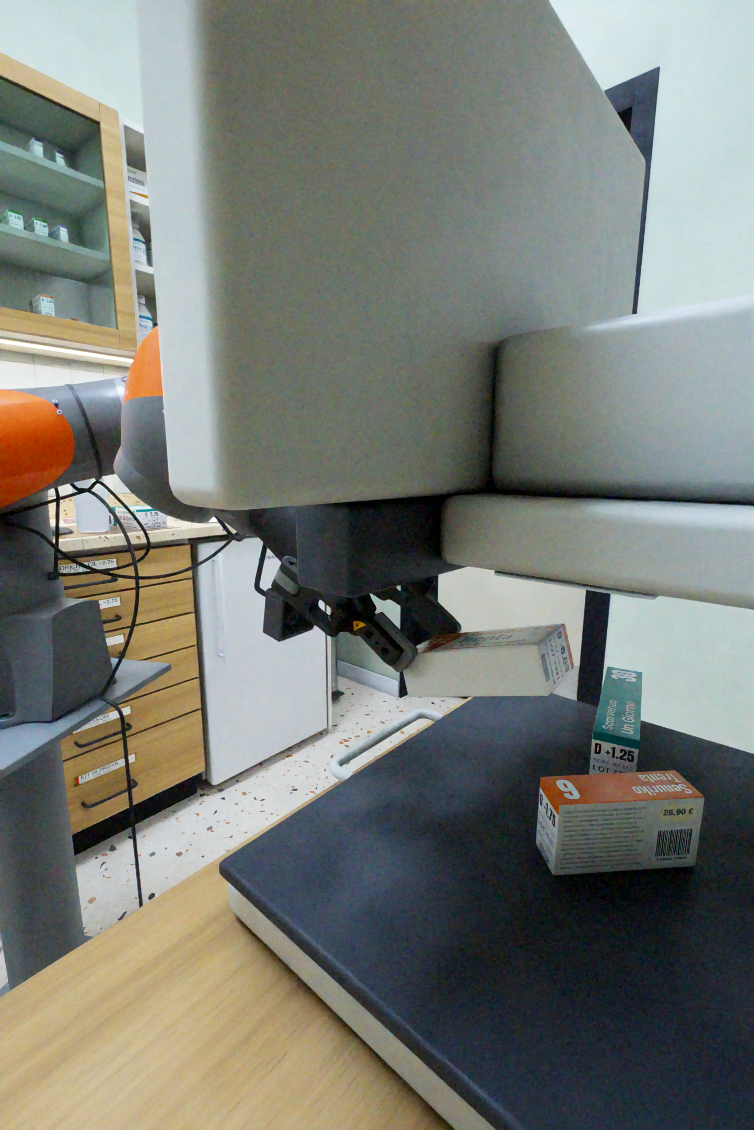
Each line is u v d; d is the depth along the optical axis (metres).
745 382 0.243
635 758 0.400
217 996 0.312
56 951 0.831
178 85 0.178
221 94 0.175
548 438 0.308
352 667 2.533
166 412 0.215
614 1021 0.245
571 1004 0.253
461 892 0.318
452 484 0.313
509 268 0.330
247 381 0.196
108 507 0.715
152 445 0.419
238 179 0.182
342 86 0.212
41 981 0.321
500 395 0.325
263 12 0.181
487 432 0.336
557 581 0.288
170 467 0.219
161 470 0.430
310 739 2.005
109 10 1.593
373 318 0.243
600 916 0.302
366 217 0.231
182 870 1.357
